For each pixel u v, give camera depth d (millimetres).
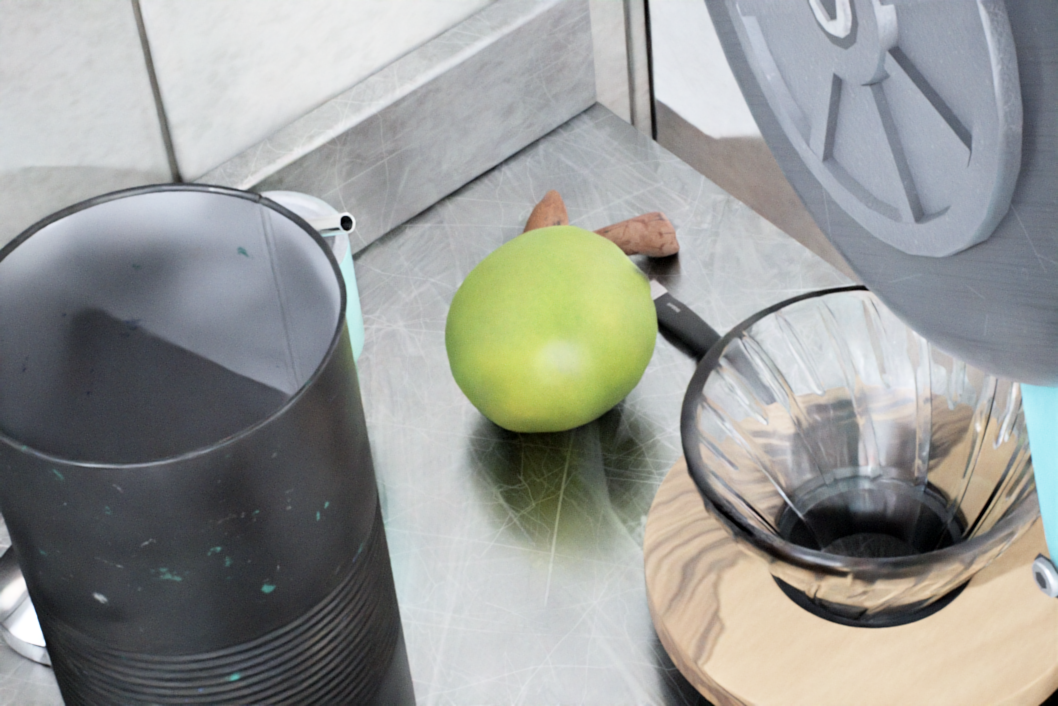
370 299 991
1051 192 280
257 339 776
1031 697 815
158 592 705
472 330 905
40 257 738
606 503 914
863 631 829
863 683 815
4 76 877
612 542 902
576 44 1027
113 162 928
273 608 721
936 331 318
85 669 744
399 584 897
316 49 964
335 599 738
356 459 727
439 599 891
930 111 290
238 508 690
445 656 875
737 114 1060
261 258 750
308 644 739
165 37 914
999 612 830
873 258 326
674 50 1072
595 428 938
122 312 767
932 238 302
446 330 922
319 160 967
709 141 1087
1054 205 280
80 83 900
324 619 738
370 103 973
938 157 296
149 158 938
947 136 289
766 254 990
